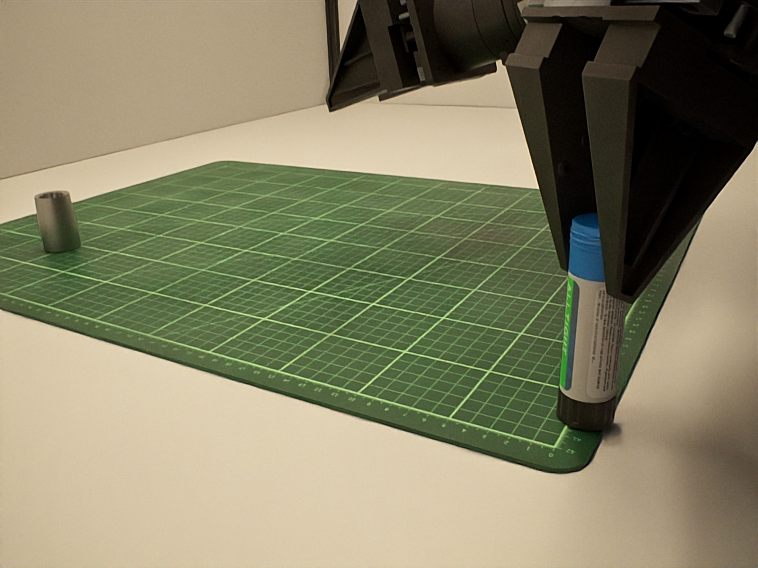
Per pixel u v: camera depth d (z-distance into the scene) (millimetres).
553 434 301
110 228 629
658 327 402
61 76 921
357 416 325
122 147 1030
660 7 207
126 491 279
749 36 215
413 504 266
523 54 269
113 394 352
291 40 1334
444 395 335
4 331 430
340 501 269
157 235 603
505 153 898
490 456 292
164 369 376
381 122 1190
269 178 798
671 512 255
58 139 934
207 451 303
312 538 250
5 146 869
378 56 482
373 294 458
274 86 1313
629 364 356
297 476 284
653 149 253
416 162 864
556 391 334
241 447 305
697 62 220
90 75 960
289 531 254
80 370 378
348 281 482
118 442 312
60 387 361
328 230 597
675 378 346
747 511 253
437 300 445
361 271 500
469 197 684
